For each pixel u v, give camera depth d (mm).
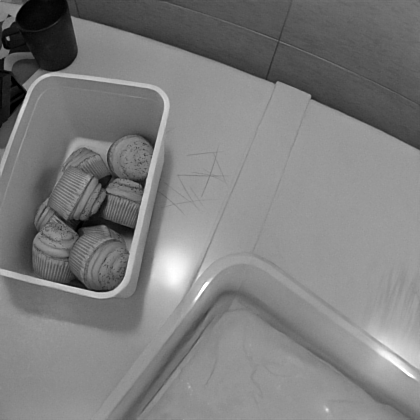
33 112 443
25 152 444
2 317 502
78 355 497
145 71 612
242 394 450
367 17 569
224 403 446
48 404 476
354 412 449
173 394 445
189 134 587
